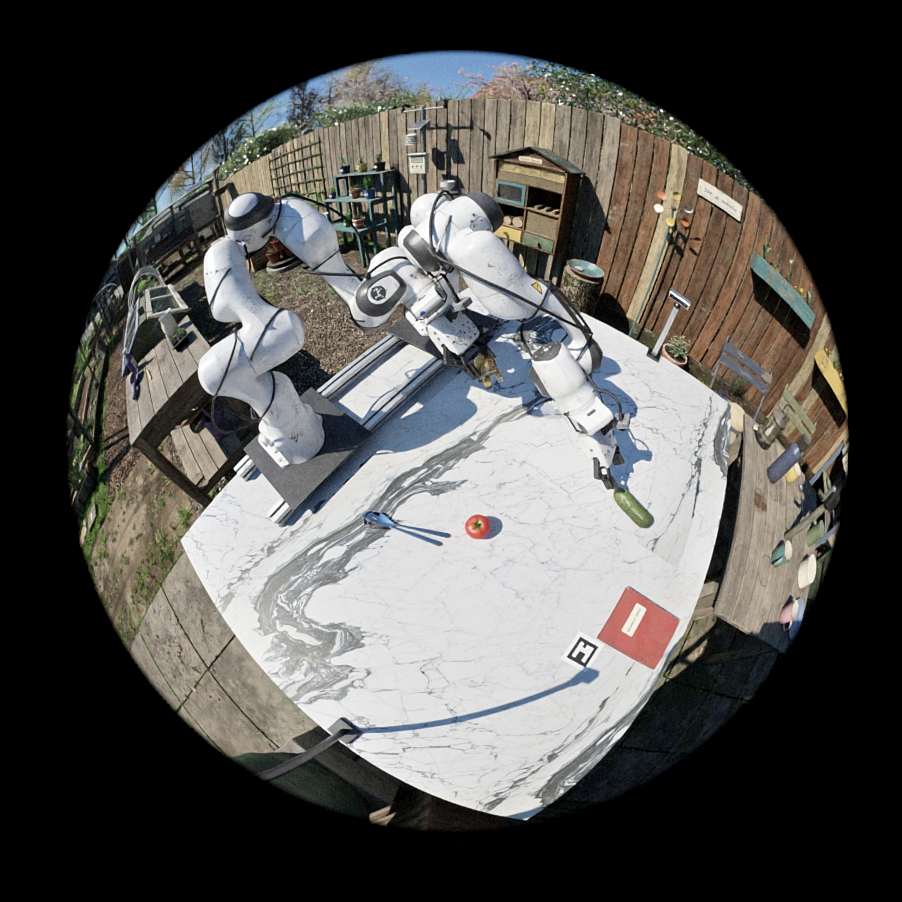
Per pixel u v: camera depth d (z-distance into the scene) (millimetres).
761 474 795
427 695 521
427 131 1801
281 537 711
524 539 729
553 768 380
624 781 562
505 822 374
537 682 535
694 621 1125
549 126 1312
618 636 571
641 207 1477
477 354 1077
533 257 2401
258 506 754
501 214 507
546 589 660
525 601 646
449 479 816
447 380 1006
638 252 1776
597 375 1039
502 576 680
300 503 718
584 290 1889
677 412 959
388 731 459
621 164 1285
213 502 748
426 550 713
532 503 780
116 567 1045
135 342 1031
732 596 571
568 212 1752
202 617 1085
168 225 2981
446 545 721
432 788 354
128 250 5689
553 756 406
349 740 423
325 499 776
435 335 677
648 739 746
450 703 510
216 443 1438
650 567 672
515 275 512
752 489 763
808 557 504
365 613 623
